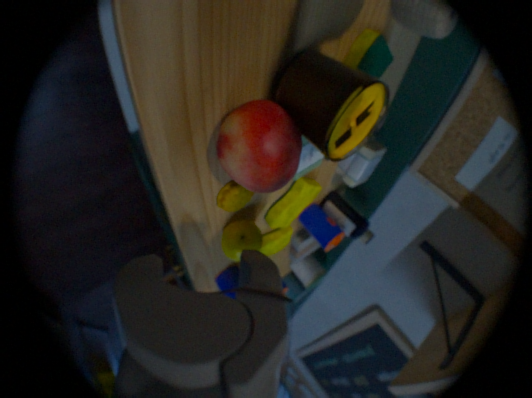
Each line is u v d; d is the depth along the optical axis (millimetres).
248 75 209
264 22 181
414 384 351
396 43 308
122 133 1033
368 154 402
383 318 663
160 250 1814
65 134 868
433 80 345
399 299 607
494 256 365
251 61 201
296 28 203
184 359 69
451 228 425
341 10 216
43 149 839
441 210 431
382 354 737
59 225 1111
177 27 147
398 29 288
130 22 128
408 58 355
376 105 217
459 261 430
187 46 160
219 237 379
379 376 800
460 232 412
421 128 393
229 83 203
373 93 199
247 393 63
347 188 601
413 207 482
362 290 729
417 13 222
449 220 423
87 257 1380
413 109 392
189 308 95
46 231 1076
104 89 861
